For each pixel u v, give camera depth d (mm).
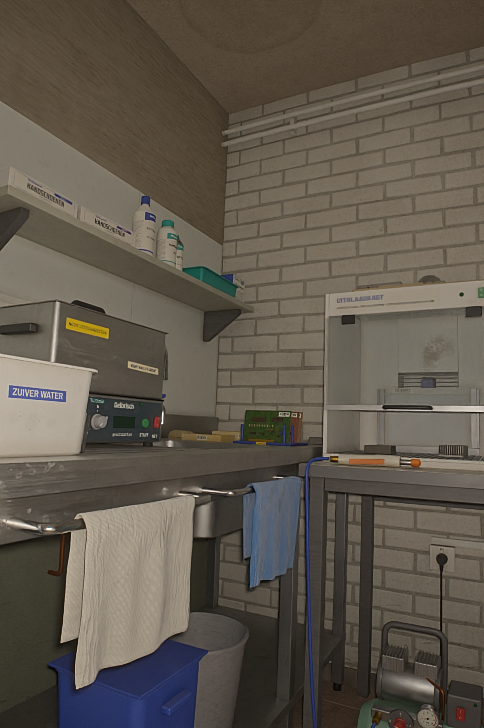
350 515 1898
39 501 633
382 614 1799
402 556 1791
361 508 1820
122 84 1716
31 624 1332
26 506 615
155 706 906
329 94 2161
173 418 1913
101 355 971
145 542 691
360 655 1752
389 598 1793
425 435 1664
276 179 2233
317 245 2103
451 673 1664
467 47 1889
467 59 1898
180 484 912
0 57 1280
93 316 954
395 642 1763
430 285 1371
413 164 1952
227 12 1782
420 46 1902
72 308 907
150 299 1834
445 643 1368
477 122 1851
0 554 1258
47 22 1419
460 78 1901
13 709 1226
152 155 1863
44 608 1374
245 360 2194
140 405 1071
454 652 1669
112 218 1661
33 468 590
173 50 1985
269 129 2287
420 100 1965
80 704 925
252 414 1607
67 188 1486
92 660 592
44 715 1210
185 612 777
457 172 1866
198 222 2140
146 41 1838
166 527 740
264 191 2256
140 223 1565
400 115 1998
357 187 2051
